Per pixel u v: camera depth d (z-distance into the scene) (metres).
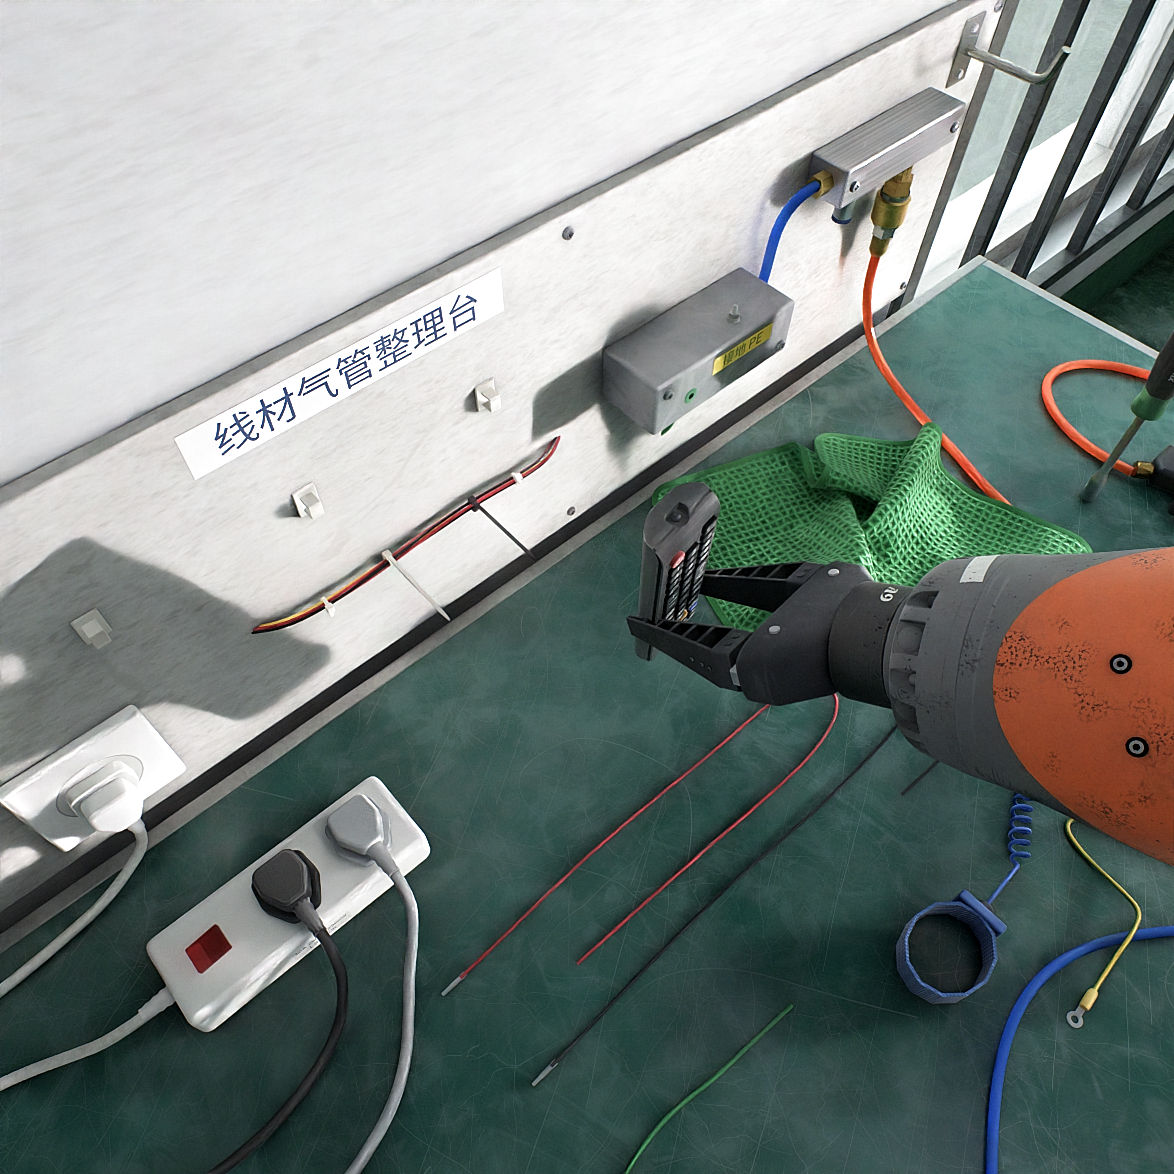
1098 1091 0.534
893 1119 0.526
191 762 0.616
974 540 0.760
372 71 0.409
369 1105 0.529
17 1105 0.529
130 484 0.445
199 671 0.564
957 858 0.612
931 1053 0.545
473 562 0.698
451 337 0.530
